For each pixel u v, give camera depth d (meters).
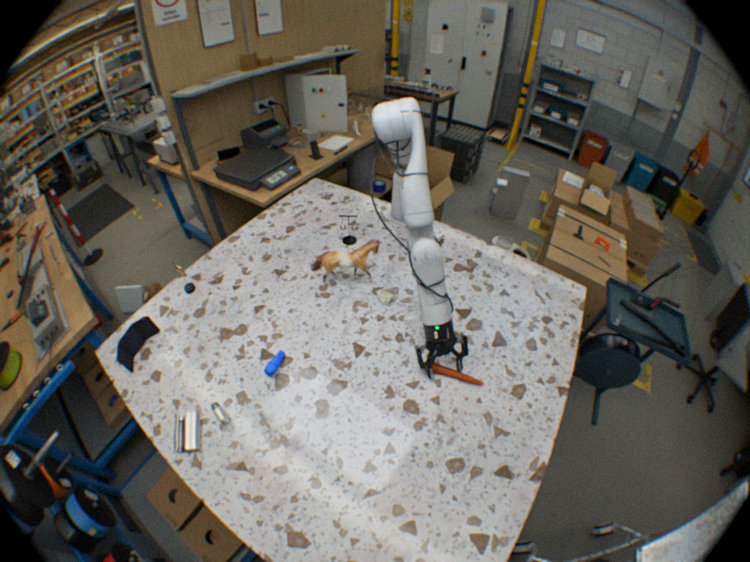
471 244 1.150
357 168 2.718
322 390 0.766
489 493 0.590
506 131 4.475
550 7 2.838
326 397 0.753
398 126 0.597
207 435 0.666
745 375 1.093
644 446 1.354
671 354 0.936
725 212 2.601
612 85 3.106
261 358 0.821
